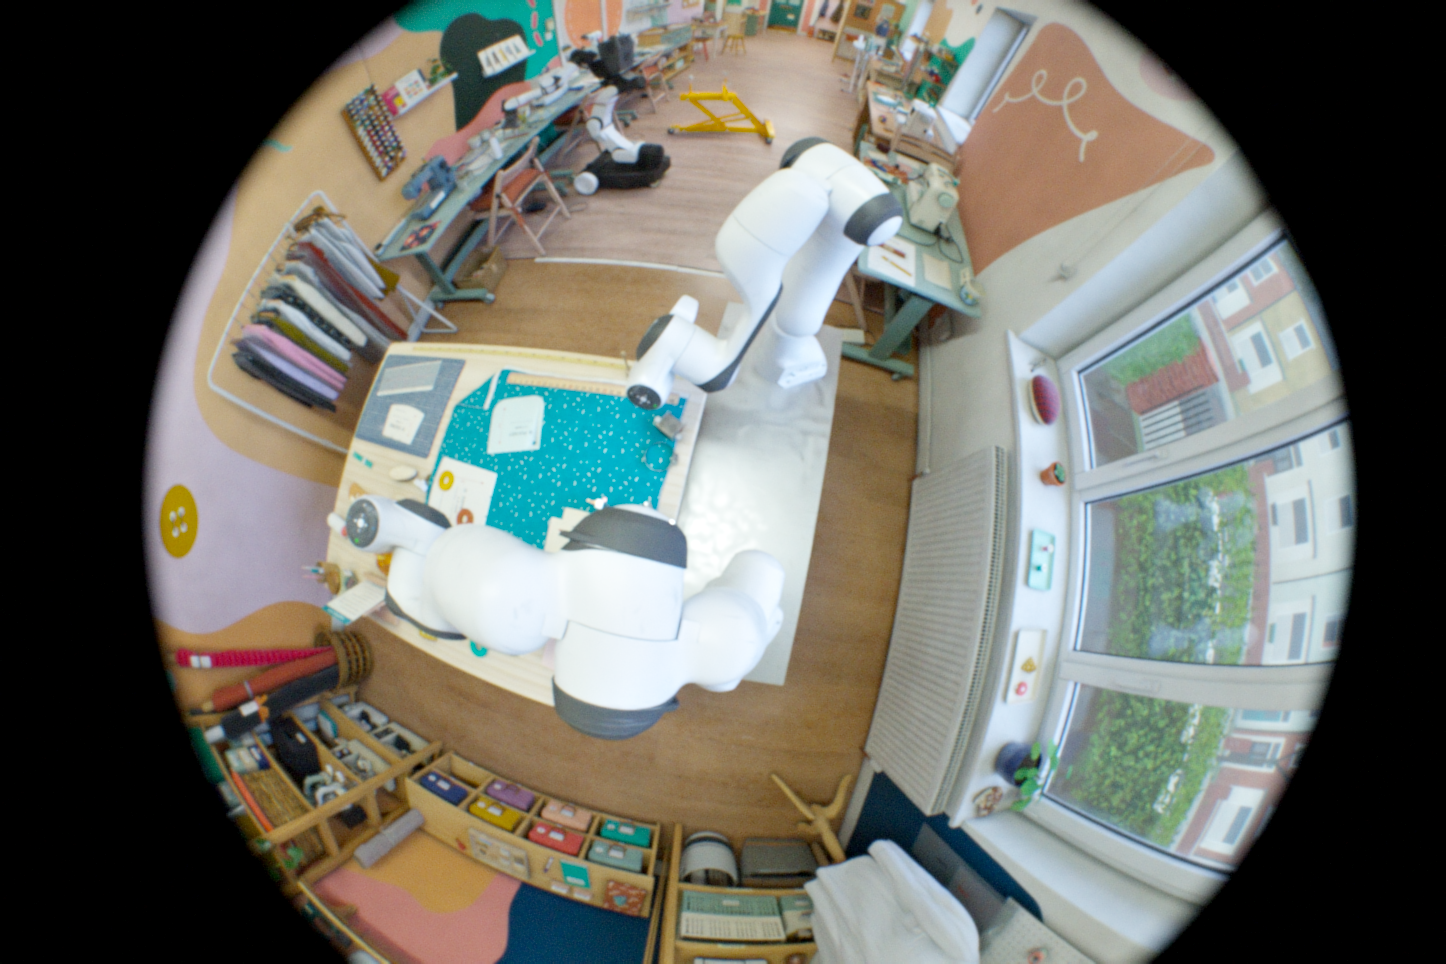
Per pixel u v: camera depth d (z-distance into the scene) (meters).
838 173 0.373
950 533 1.373
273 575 0.780
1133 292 0.648
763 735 1.620
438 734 1.380
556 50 1.145
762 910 0.914
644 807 1.479
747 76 2.814
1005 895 0.472
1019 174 0.958
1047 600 0.991
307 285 0.526
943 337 1.765
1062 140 0.597
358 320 0.938
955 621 1.196
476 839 0.911
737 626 0.335
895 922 0.525
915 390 2.022
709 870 1.258
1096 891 0.246
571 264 1.938
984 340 1.401
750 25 3.228
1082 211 0.663
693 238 2.056
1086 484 0.977
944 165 1.526
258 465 0.646
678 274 1.990
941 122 1.626
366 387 1.410
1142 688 0.529
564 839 1.105
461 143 1.173
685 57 2.588
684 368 0.620
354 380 1.288
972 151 1.310
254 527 0.640
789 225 0.398
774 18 3.529
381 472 0.767
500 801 1.216
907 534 1.866
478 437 0.824
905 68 1.684
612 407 0.876
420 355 0.838
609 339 1.871
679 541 0.317
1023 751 0.793
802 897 1.010
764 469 1.014
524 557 0.261
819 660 1.712
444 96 0.697
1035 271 1.006
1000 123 0.956
